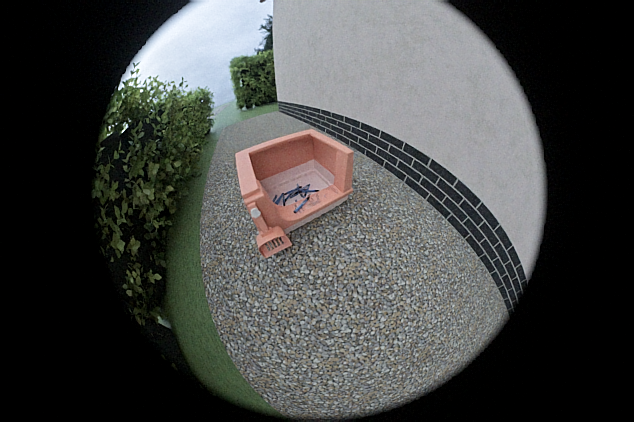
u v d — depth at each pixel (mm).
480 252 356
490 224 298
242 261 522
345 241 611
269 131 1748
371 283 456
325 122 1495
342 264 530
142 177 350
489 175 287
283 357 217
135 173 205
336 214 726
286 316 363
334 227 669
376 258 537
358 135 1143
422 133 625
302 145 803
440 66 274
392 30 313
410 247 552
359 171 1003
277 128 1821
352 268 514
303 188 838
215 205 769
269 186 848
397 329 278
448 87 319
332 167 774
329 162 777
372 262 525
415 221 661
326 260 547
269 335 289
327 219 704
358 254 559
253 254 554
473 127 301
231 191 868
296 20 763
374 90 767
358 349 244
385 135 890
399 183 904
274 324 331
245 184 405
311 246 597
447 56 190
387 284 441
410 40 291
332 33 653
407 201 775
